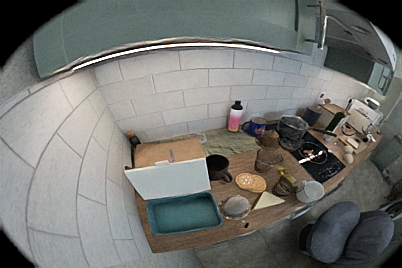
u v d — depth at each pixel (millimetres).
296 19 96
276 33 133
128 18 67
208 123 696
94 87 313
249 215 398
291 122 755
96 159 284
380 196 970
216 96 568
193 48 348
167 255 376
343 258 341
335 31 123
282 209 405
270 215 392
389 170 1195
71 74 176
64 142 173
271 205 397
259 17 103
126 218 295
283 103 723
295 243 846
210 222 380
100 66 288
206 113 636
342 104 947
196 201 438
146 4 53
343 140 669
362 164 1525
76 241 91
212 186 488
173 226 365
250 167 552
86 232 128
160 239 327
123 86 394
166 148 624
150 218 342
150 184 347
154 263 248
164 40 136
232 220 387
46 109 121
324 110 744
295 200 426
